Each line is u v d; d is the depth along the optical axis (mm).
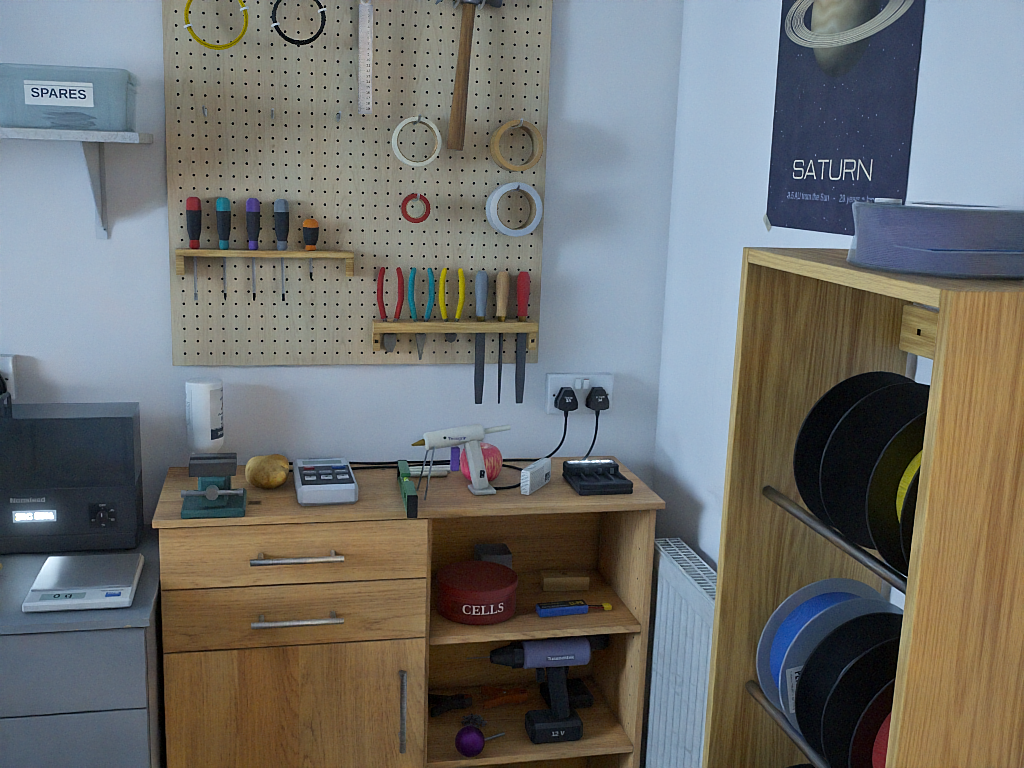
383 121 2130
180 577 1914
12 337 2088
